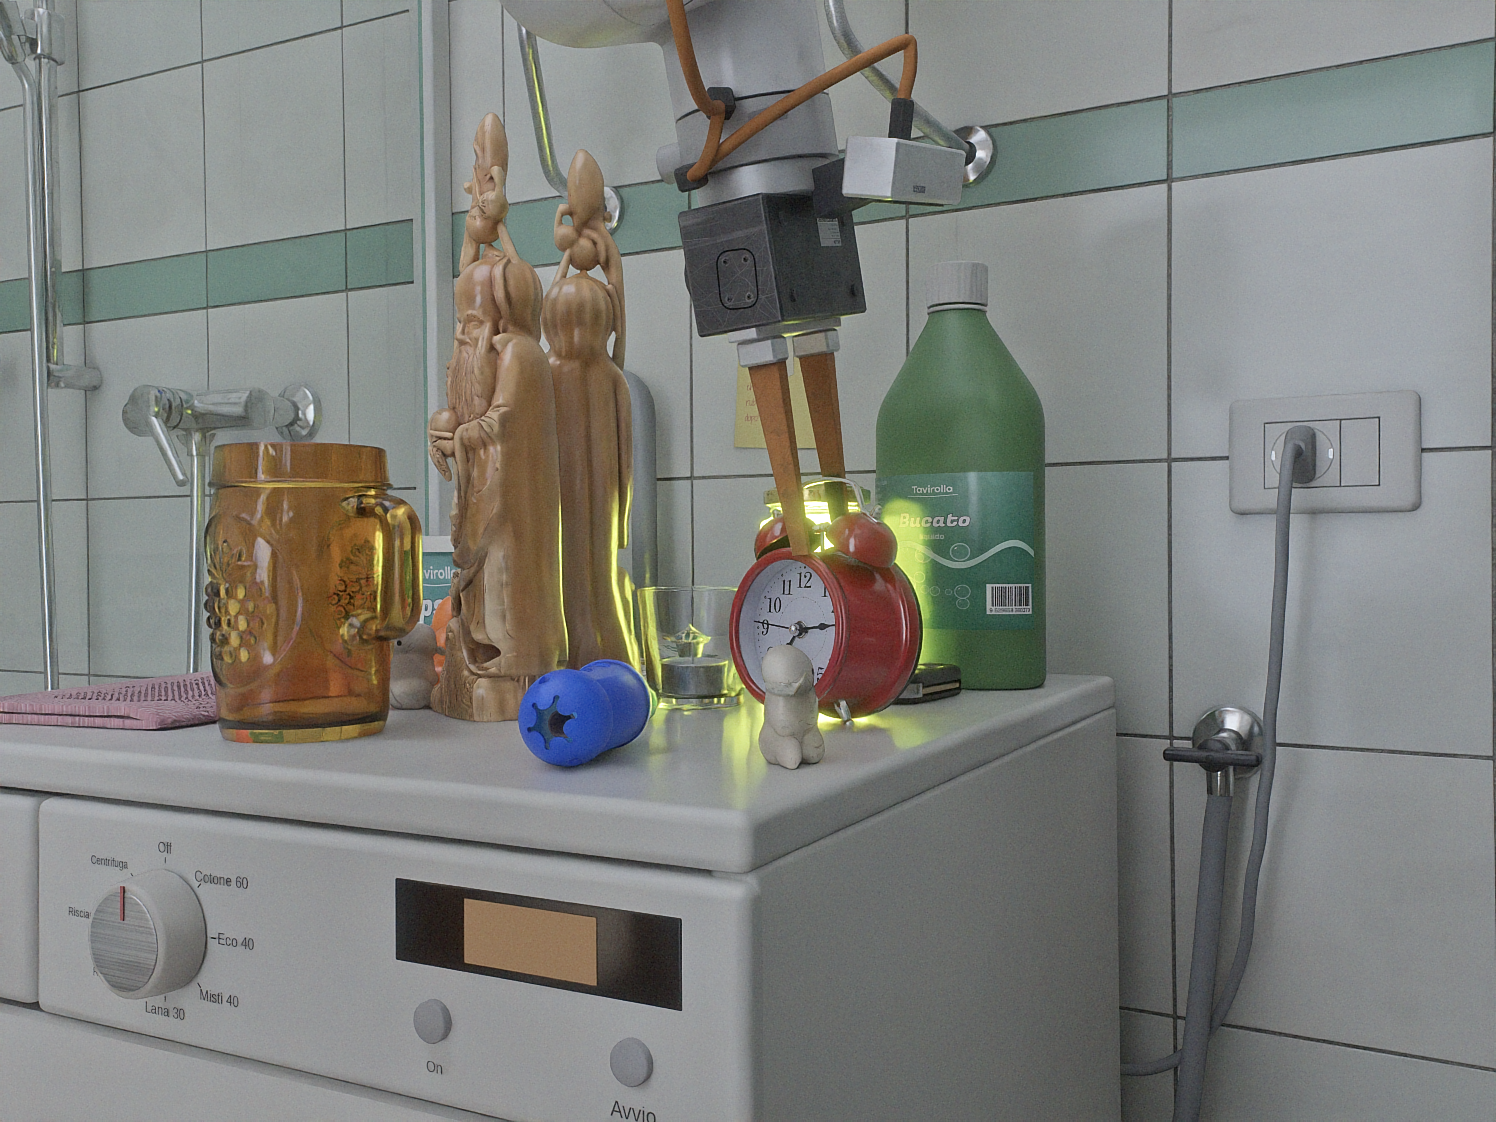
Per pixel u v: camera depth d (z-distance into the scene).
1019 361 1.016
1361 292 0.905
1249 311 0.938
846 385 1.084
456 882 0.507
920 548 0.841
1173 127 0.962
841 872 0.516
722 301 0.615
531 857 0.495
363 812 0.532
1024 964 0.725
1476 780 0.876
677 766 0.547
